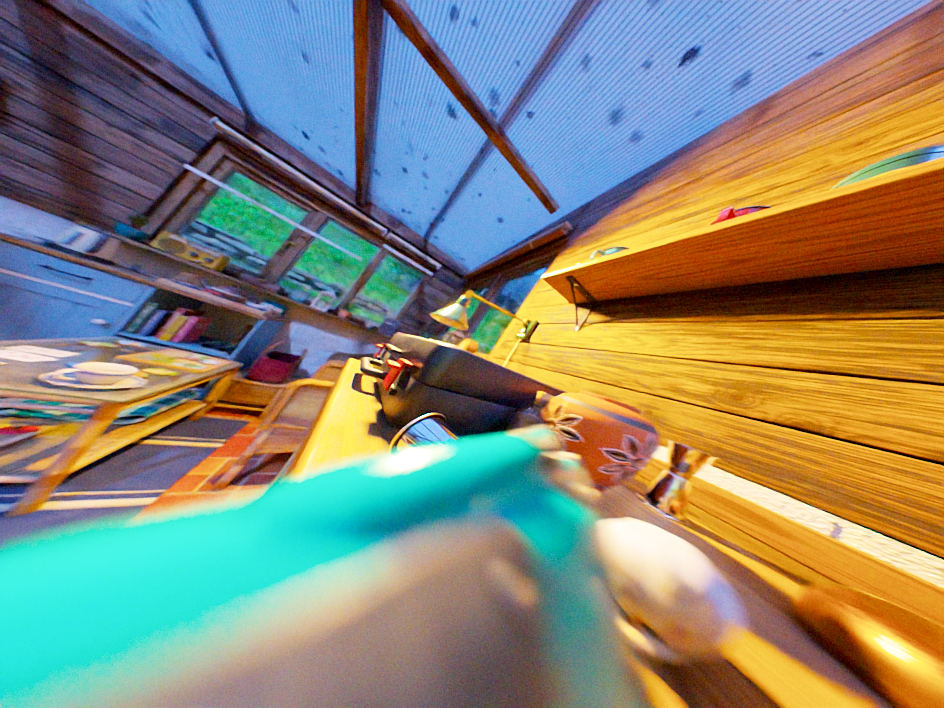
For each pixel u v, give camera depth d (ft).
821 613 0.389
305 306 4.883
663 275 1.489
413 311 6.641
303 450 0.394
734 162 1.872
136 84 3.480
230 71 3.398
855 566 0.667
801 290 1.133
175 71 3.576
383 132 3.548
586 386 1.750
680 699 0.217
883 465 0.749
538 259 3.955
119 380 1.948
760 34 1.725
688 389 1.257
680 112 2.268
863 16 1.539
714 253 1.188
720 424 1.087
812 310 1.066
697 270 1.343
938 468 0.686
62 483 2.010
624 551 0.293
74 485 2.028
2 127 3.052
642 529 0.319
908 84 1.276
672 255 1.301
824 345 0.981
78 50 3.187
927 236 0.807
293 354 4.965
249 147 4.225
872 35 1.584
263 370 3.988
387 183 4.626
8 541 1.558
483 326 21.925
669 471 0.782
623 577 0.278
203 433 3.245
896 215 0.782
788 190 1.437
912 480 0.704
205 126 3.911
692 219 1.869
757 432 0.988
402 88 2.869
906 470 0.718
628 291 1.814
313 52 2.805
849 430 0.829
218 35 2.972
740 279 1.293
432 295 6.827
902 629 0.337
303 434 2.809
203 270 4.316
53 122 3.221
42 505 1.811
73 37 3.147
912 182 0.694
